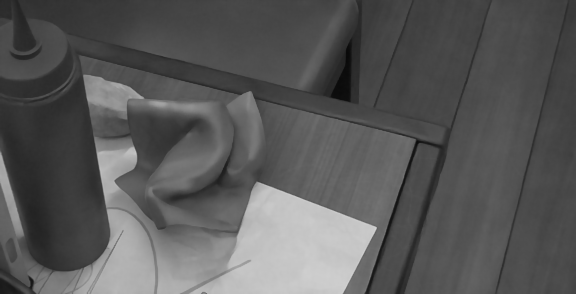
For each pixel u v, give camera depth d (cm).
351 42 135.7
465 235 166.4
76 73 61.8
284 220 75.1
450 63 188.0
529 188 171.8
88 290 71.6
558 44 190.9
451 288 160.6
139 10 127.0
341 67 136.5
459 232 166.7
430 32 192.4
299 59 122.4
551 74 186.5
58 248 70.4
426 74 186.4
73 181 66.2
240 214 74.4
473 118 180.5
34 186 65.7
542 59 188.6
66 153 64.2
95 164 67.8
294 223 74.9
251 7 127.4
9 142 63.2
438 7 196.2
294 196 76.3
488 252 164.5
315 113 81.2
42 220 68.2
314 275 72.4
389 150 78.9
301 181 77.2
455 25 193.5
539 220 168.1
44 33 61.5
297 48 123.5
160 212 70.3
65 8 127.2
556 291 160.4
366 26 193.3
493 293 160.2
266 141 79.3
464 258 163.8
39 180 65.2
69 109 62.1
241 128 77.5
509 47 190.3
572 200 170.4
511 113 181.2
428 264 163.2
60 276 72.3
